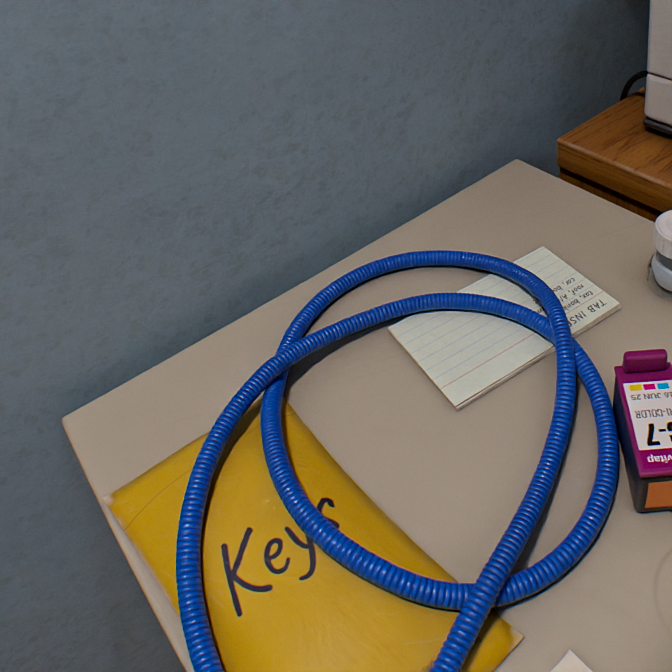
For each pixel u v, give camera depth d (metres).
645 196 0.520
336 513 0.288
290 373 0.386
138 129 0.367
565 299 0.423
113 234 0.374
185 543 0.267
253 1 0.395
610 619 0.254
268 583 0.258
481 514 0.302
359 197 0.499
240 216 0.431
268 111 0.424
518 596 0.259
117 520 0.301
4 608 0.380
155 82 0.367
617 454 0.317
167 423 0.355
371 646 0.238
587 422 0.344
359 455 0.334
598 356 0.384
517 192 0.539
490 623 0.252
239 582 0.259
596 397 0.346
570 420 0.333
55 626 0.410
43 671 0.412
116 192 0.368
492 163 0.596
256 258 0.449
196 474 0.294
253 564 0.266
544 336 0.392
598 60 0.665
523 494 0.310
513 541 0.268
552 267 0.451
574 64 0.639
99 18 0.336
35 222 0.340
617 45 0.681
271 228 0.451
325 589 0.255
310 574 0.261
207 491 0.292
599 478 0.304
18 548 0.378
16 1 0.305
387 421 0.353
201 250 0.418
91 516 0.410
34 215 0.339
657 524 0.290
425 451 0.335
